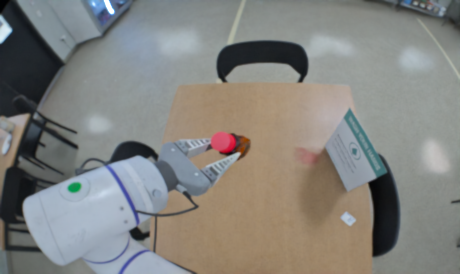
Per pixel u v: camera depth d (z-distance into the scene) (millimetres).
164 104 1725
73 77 1892
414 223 1401
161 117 1669
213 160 781
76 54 2111
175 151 326
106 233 176
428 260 1268
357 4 2709
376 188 817
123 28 2312
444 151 1675
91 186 176
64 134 1547
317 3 2596
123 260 208
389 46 2244
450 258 1262
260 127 846
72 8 1438
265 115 869
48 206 124
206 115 858
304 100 909
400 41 2331
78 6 1460
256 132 836
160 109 1702
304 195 745
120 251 208
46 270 917
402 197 1487
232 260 638
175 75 1869
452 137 1747
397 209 678
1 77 853
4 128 667
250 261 641
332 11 2509
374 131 1709
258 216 708
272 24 2264
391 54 2174
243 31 2182
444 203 1469
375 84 1933
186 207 703
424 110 1852
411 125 1763
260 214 711
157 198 240
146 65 1933
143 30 2244
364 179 606
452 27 2916
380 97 1868
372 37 2291
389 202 730
